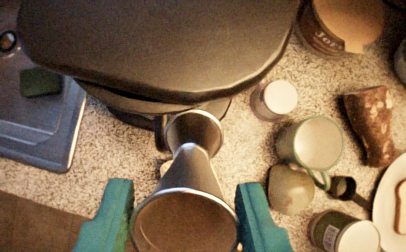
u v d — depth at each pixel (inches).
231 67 7.77
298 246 20.56
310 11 18.67
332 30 17.51
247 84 7.86
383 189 20.82
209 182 5.52
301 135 20.92
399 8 22.33
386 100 18.40
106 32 7.60
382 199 20.93
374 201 21.25
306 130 20.98
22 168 19.53
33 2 7.51
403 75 20.92
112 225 4.37
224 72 7.74
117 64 7.56
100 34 7.59
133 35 7.65
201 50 7.74
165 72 7.63
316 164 19.08
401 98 22.08
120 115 18.64
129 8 7.69
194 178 5.41
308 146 20.90
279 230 4.46
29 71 25.74
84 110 20.18
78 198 19.71
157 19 7.72
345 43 17.53
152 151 20.33
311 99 21.42
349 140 21.42
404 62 19.93
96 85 8.61
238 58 7.80
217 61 7.75
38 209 53.15
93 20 7.60
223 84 7.72
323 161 18.77
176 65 7.67
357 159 21.37
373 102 18.39
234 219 4.82
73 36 7.53
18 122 26.53
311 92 21.46
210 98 7.85
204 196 4.69
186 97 7.71
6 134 20.27
